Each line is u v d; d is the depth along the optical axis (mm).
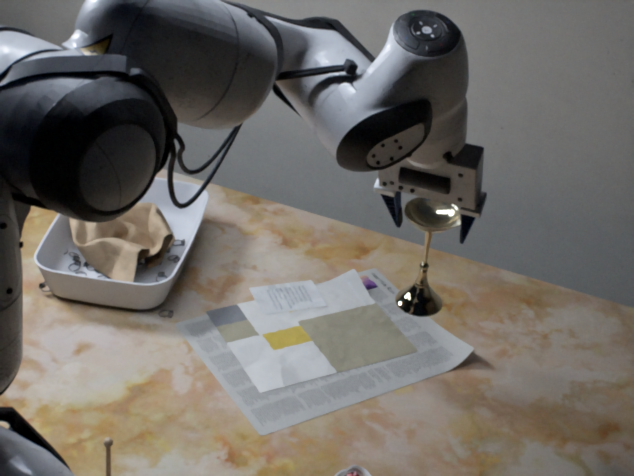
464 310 1788
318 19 1134
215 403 1534
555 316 1797
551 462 1492
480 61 1993
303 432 1498
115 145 751
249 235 1928
